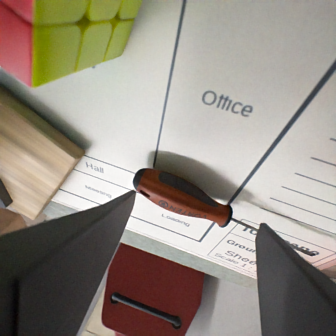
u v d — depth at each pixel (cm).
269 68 7.9
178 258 24.3
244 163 11.5
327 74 7.5
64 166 14.8
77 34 5.4
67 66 5.9
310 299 5.7
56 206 24.4
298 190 11.6
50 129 13.4
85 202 21.2
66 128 14.0
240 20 7.1
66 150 13.5
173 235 20.4
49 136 13.1
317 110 8.4
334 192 11.0
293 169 10.8
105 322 66.2
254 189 12.6
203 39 7.9
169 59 8.7
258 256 9.3
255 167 11.4
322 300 5.3
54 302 5.4
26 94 12.8
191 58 8.5
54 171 15.8
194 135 11.2
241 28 7.3
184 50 8.3
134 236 23.6
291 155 10.2
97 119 12.5
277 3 6.6
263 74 8.1
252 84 8.5
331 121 8.6
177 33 8.0
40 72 5.1
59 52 5.2
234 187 13.0
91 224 6.5
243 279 22.8
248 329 43.6
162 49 8.6
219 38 7.7
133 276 78.2
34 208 23.0
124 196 9.4
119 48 8.4
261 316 8.0
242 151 11.0
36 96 12.7
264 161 11.0
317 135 9.2
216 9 7.1
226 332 54.1
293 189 11.7
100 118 12.4
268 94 8.6
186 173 13.4
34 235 5.3
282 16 6.8
